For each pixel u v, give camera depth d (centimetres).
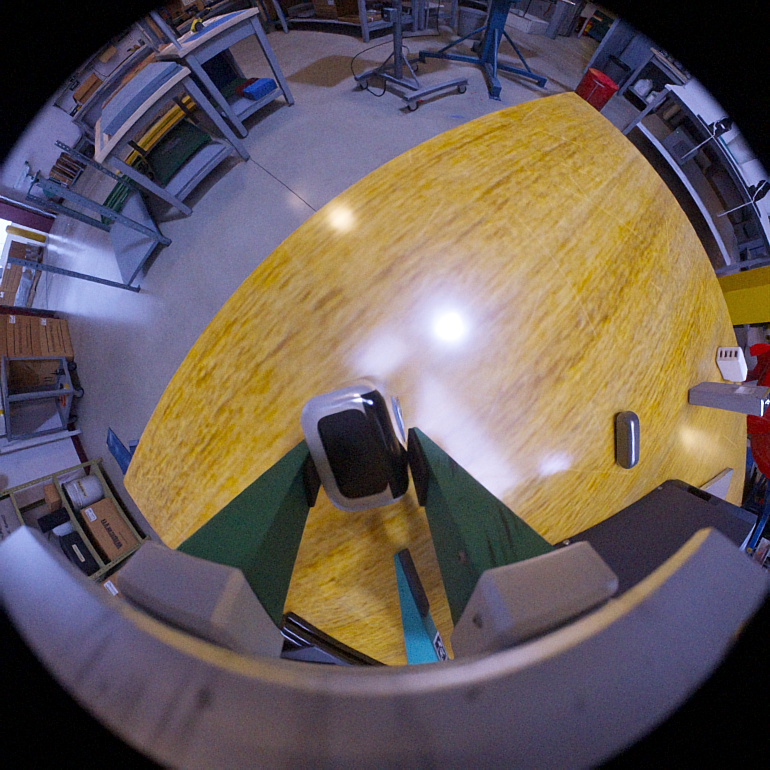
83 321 123.5
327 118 99.2
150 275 114.3
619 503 18.7
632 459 15.8
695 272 15.1
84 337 124.3
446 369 19.0
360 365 19.4
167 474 21.8
